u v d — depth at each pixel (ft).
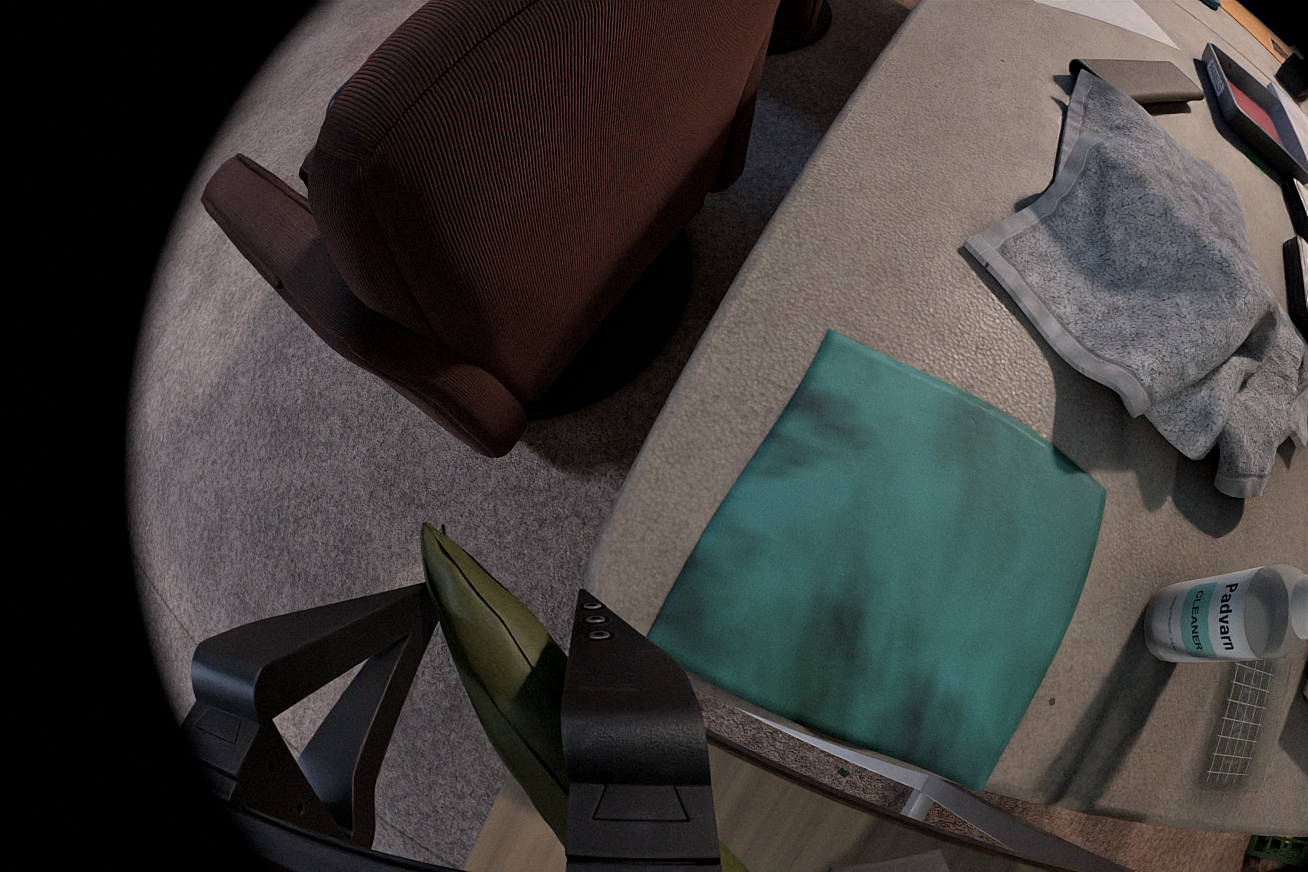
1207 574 0.771
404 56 0.714
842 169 0.852
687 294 3.369
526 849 0.765
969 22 1.057
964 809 2.047
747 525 0.691
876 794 2.860
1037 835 1.538
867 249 0.816
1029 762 0.663
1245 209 1.066
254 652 0.211
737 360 0.744
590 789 0.222
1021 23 1.104
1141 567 0.755
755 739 2.864
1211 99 1.229
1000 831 1.734
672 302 3.324
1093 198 0.840
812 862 0.829
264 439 2.795
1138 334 0.764
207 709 0.177
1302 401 0.851
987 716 0.670
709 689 0.643
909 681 0.670
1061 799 0.654
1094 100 0.980
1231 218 0.911
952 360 0.788
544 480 3.048
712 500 0.695
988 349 0.802
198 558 2.482
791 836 0.838
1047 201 0.881
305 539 2.712
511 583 2.884
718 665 0.646
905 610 0.691
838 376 0.755
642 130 1.619
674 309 3.317
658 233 2.581
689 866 0.195
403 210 0.971
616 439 3.161
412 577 2.794
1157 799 0.666
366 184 0.836
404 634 0.378
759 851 0.824
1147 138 0.955
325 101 3.543
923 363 0.780
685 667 0.641
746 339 0.753
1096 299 0.823
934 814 2.863
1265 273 1.007
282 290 1.296
